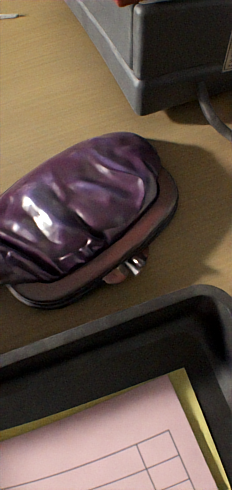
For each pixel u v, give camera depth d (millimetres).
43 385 151
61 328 165
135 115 215
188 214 187
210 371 152
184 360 154
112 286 172
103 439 141
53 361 149
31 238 161
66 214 165
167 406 145
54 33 249
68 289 157
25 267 158
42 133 211
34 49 242
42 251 158
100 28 203
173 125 211
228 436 142
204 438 141
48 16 260
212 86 200
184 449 138
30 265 156
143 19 143
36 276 158
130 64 178
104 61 234
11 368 133
